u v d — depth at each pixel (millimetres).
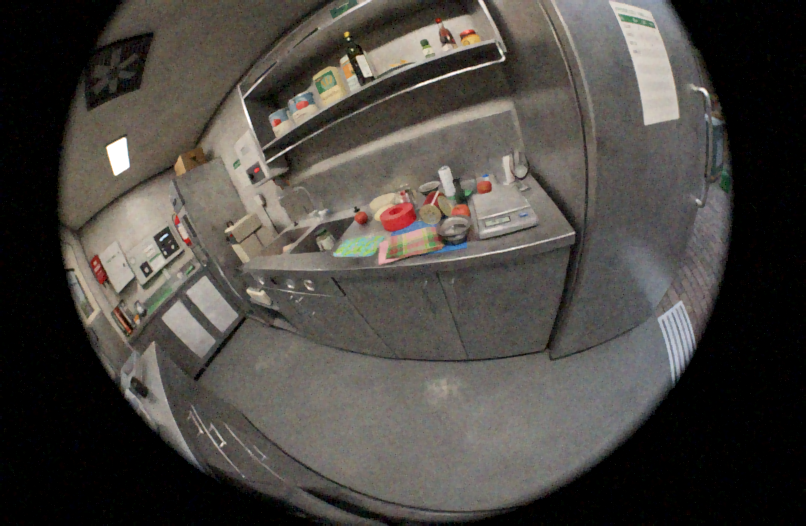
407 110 996
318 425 665
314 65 1001
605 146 275
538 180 795
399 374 978
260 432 521
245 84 935
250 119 971
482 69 804
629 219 301
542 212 566
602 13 142
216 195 1505
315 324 1140
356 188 1267
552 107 437
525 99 641
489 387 703
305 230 1399
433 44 811
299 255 967
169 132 1014
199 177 1353
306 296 970
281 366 1178
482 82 832
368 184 1231
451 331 767
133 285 787
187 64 582
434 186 1048
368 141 1127
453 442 460
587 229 385
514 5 333
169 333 871
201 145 1654
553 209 551
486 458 300
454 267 577
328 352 1276
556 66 319
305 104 934
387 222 842
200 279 1509
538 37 326
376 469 357
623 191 288
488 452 333
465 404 661
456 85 875
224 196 1587
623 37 143
